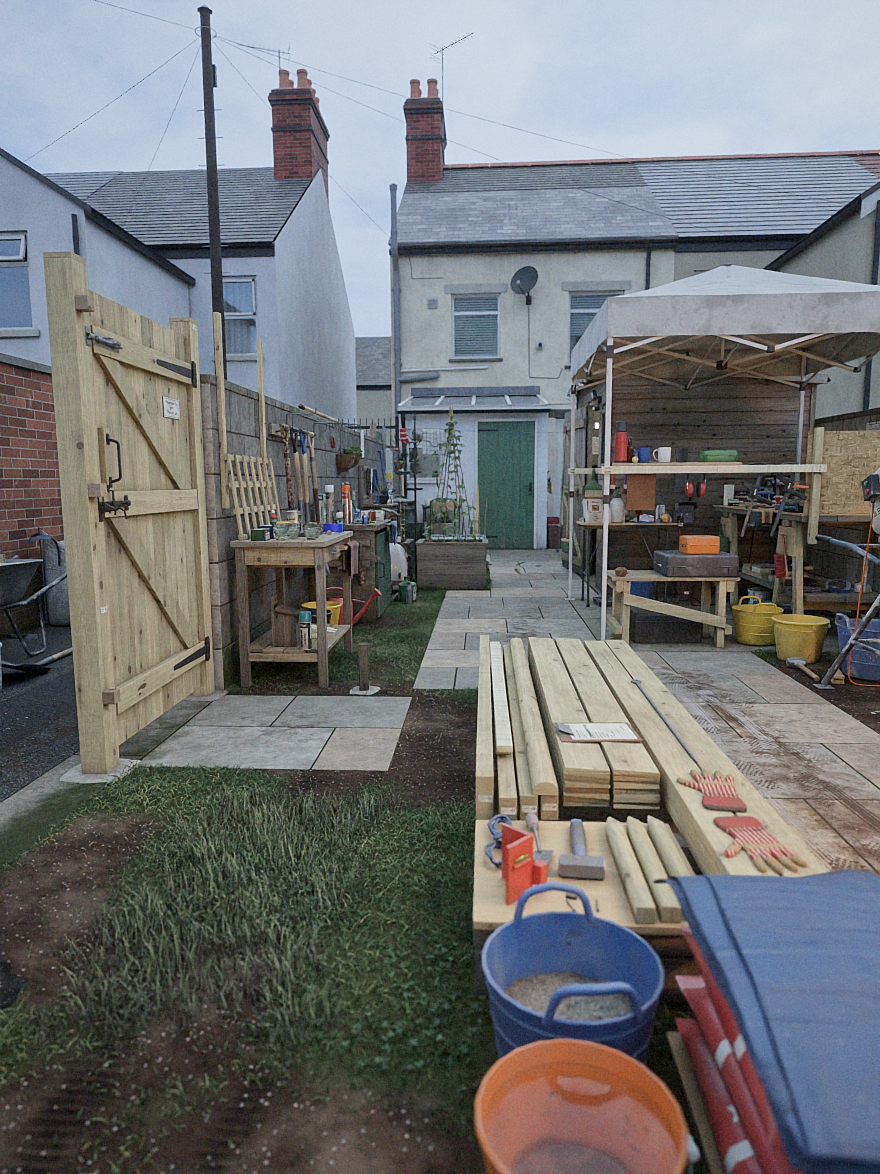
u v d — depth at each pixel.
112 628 2.937
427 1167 1.204
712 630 5.510
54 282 2.604
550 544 12.252
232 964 1.688
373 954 1.732
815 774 2.811
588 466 8.492
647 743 2.357
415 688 4.020
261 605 4.656
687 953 1.579
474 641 5.194
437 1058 1.426
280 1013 1.531
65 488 2.701
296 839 2.294
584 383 8.540
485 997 1.585
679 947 1.578
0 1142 1.263
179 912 1.884
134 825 2.434
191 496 3.654
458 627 5.696
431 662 4.598
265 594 4.741
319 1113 1.317
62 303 2.612
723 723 3.405
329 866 2.145
